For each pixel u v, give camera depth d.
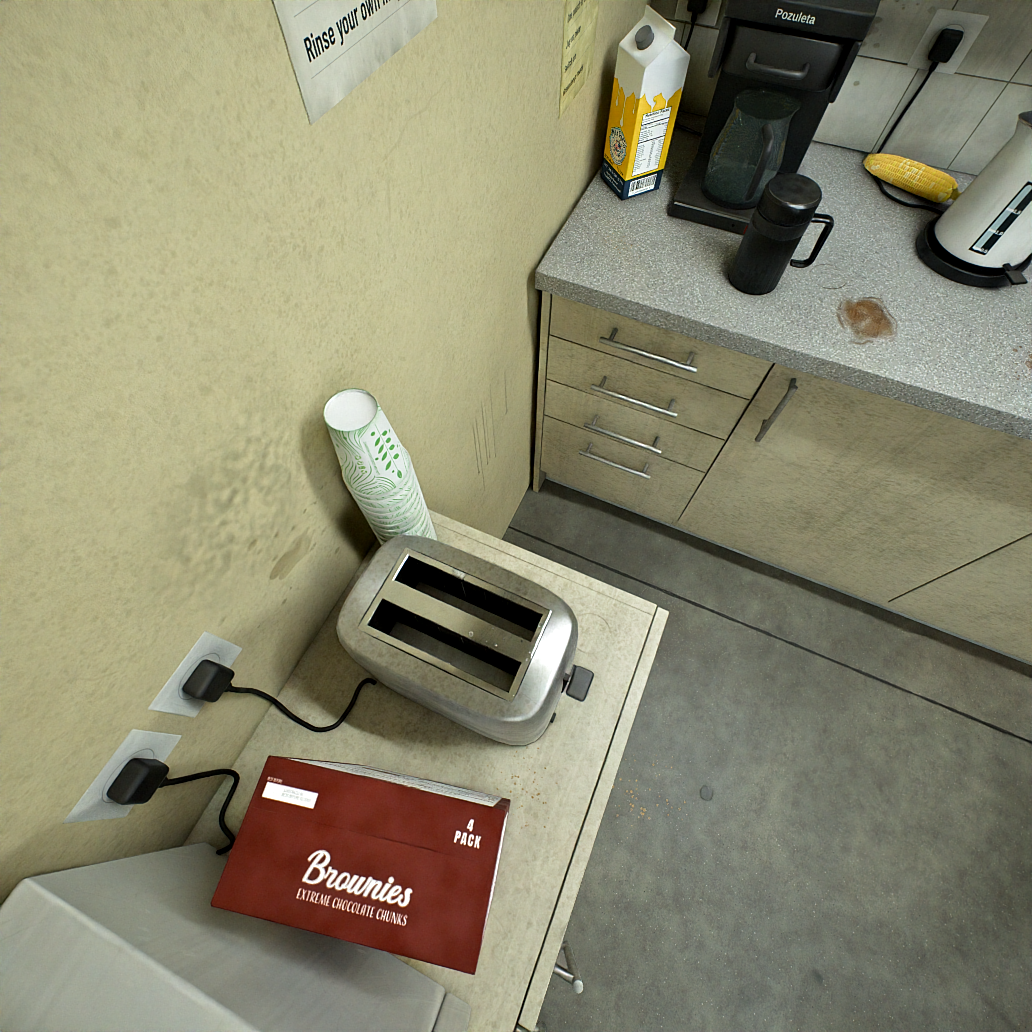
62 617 0.389
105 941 0.388
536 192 0.914
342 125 0.459
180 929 0.437
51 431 0.334
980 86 1.007
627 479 1.520
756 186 0.938
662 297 0.964
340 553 0.743
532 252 1.005
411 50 0.505
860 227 1.047
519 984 0.585
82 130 0.293
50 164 0.286
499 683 0.611
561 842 0.643
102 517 0.388
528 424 1.490
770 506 1.348
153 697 0.507
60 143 0.287
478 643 0.565
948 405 0.875
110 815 0.515
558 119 0.886
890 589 1.429
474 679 0.544
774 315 0.942
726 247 1.023
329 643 0.752
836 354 0.900
